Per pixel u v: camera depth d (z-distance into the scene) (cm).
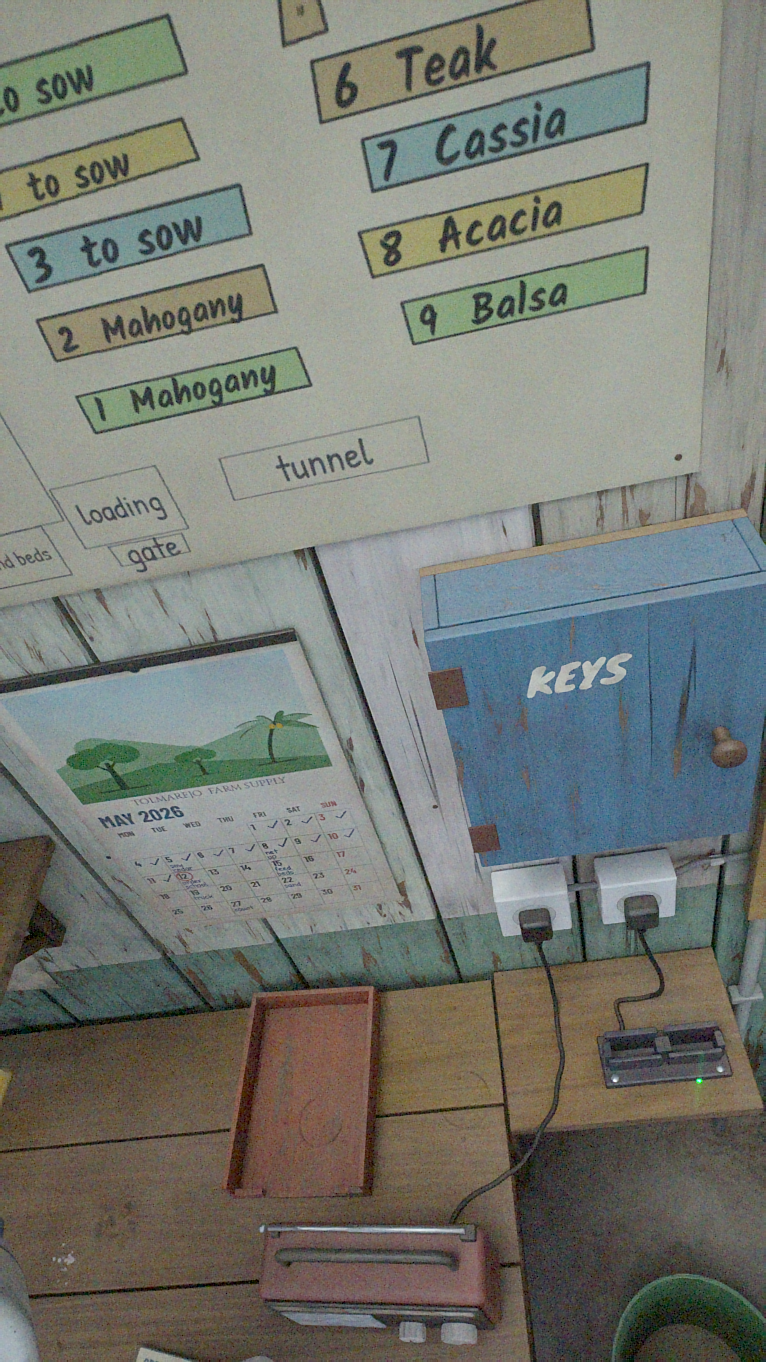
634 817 71.9
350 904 97.4
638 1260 144.9
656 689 60.7
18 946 79.1
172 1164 101.8
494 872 93.3
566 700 61.4
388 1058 105.5
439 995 110.0
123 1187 101.1
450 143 43.6
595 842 74.5
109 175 44.4
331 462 56.7
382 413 54.3
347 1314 79.6
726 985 115.5
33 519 59.5
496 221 46.3
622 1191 152.8
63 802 83.5
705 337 51.1
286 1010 112.7
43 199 45.1
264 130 43.1
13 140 43.2
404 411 54.2
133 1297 92.4
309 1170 97.5
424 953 107.3
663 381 53.1
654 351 51.7
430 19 40.0
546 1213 152.9
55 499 58.4
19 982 110.3
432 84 41.8
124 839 87.3
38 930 96.1
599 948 107.1
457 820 86.9
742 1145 154.0
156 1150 103.5
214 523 60.0
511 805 70.4
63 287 48.4
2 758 78.5
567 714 62.4
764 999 118.9
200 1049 111.9
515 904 91.0
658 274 48.5
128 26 40.0
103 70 41.2
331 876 93.1
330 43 40.6
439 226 46.5
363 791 83.1
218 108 42.4
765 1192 148.0
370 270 48.0
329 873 92.6
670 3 39.8
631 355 51.8
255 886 94.3
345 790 82.1
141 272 47.9
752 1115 157.1
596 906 99.7
